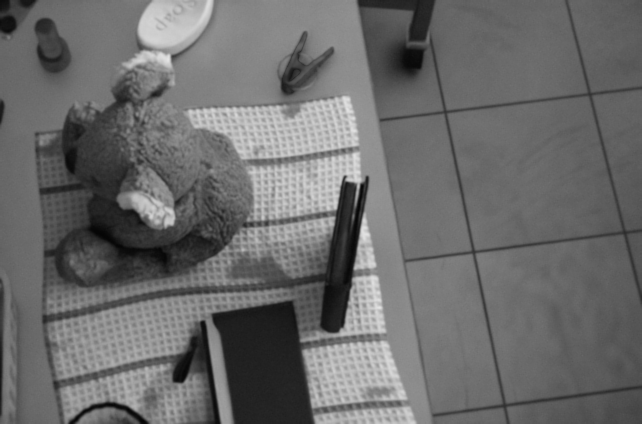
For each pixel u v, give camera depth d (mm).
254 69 1250
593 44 2229
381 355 1140
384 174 1208
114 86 1045
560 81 2202
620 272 2072
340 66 1252
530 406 1989
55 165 1209
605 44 2229
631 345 2026
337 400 1125
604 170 2139
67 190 1199
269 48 1259
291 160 1212
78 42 1261
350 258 1033
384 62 2215
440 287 2062
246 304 1159
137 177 1007
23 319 1155
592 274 2070
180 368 1130
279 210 1193
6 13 1273
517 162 2145
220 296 1162
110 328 1150
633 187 2128
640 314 2045
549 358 2018
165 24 1239
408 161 2145
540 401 1993
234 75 1248
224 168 1135
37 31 1192
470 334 2033
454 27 2241
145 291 1163
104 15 1273
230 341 1138
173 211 1024
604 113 2179
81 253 1105
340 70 1250
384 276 1170
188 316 1155
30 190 1202
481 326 2038
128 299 1160
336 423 1117
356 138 1220
